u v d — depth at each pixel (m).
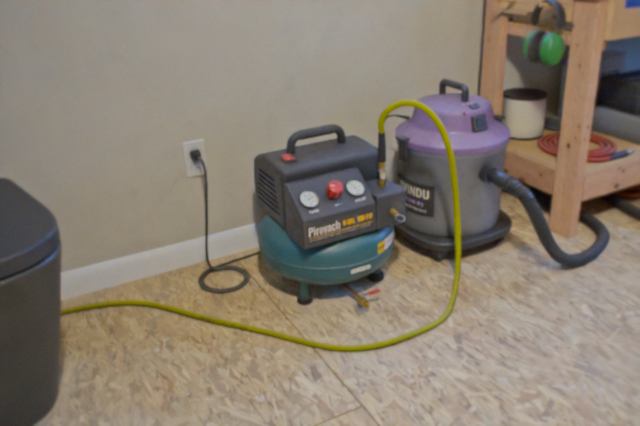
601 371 1.491
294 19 1.929
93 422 1.409
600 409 1.377
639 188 2.377
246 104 1.955
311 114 2.074
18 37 1.597
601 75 2.470
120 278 1.950
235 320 1.753
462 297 1.809
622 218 2.221
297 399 1.452
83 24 1.658
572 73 1.926
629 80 2.260
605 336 1.613
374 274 1.901
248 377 1.530
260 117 1.993
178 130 1.883
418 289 1.858
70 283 1.880
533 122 2.281
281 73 1.973
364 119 2.177
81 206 1.828
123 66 1.744
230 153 1.989
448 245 1.936
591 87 1.892
